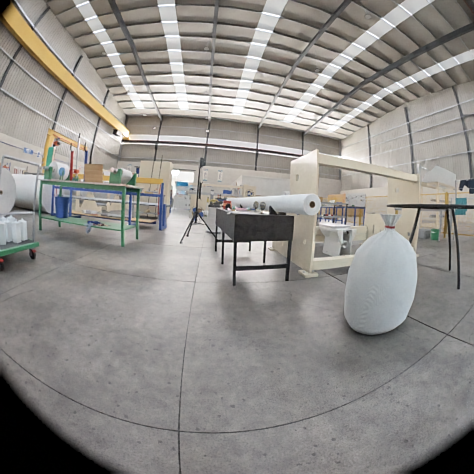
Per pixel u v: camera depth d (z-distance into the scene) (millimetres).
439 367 344
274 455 170
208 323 905
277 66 13146
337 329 866
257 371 569
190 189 11594
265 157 23761
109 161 17154
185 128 21545
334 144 26346
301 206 1222
